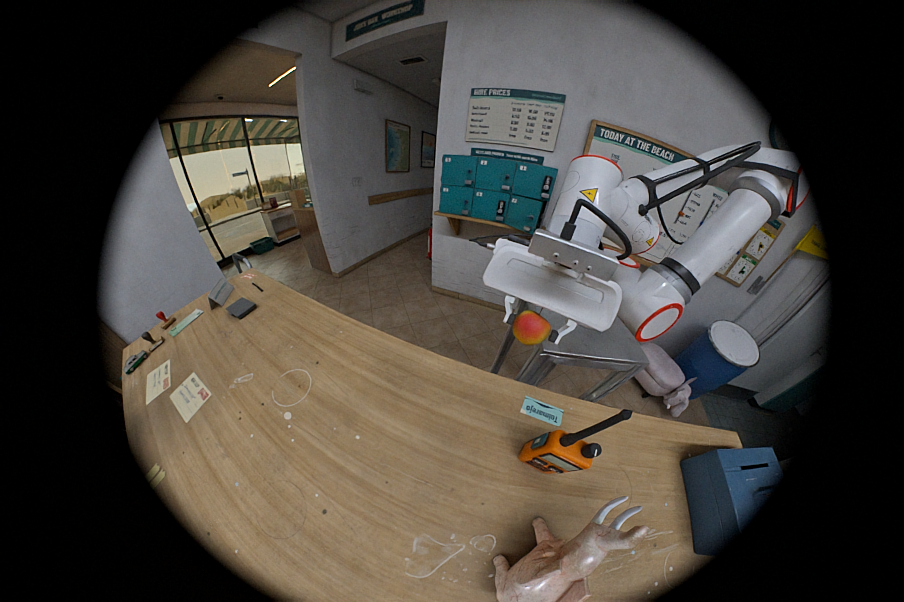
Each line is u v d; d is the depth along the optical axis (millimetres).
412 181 2764
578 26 403
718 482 123
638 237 231
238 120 1621
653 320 279
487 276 280
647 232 223
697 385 978
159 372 199
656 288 279
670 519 137
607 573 99
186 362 250
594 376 1396
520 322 280
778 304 594
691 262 236
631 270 350
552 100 763
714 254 205
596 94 654
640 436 272
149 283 461
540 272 255
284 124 2514
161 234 470
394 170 2288
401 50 847
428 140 2605
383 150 1954
